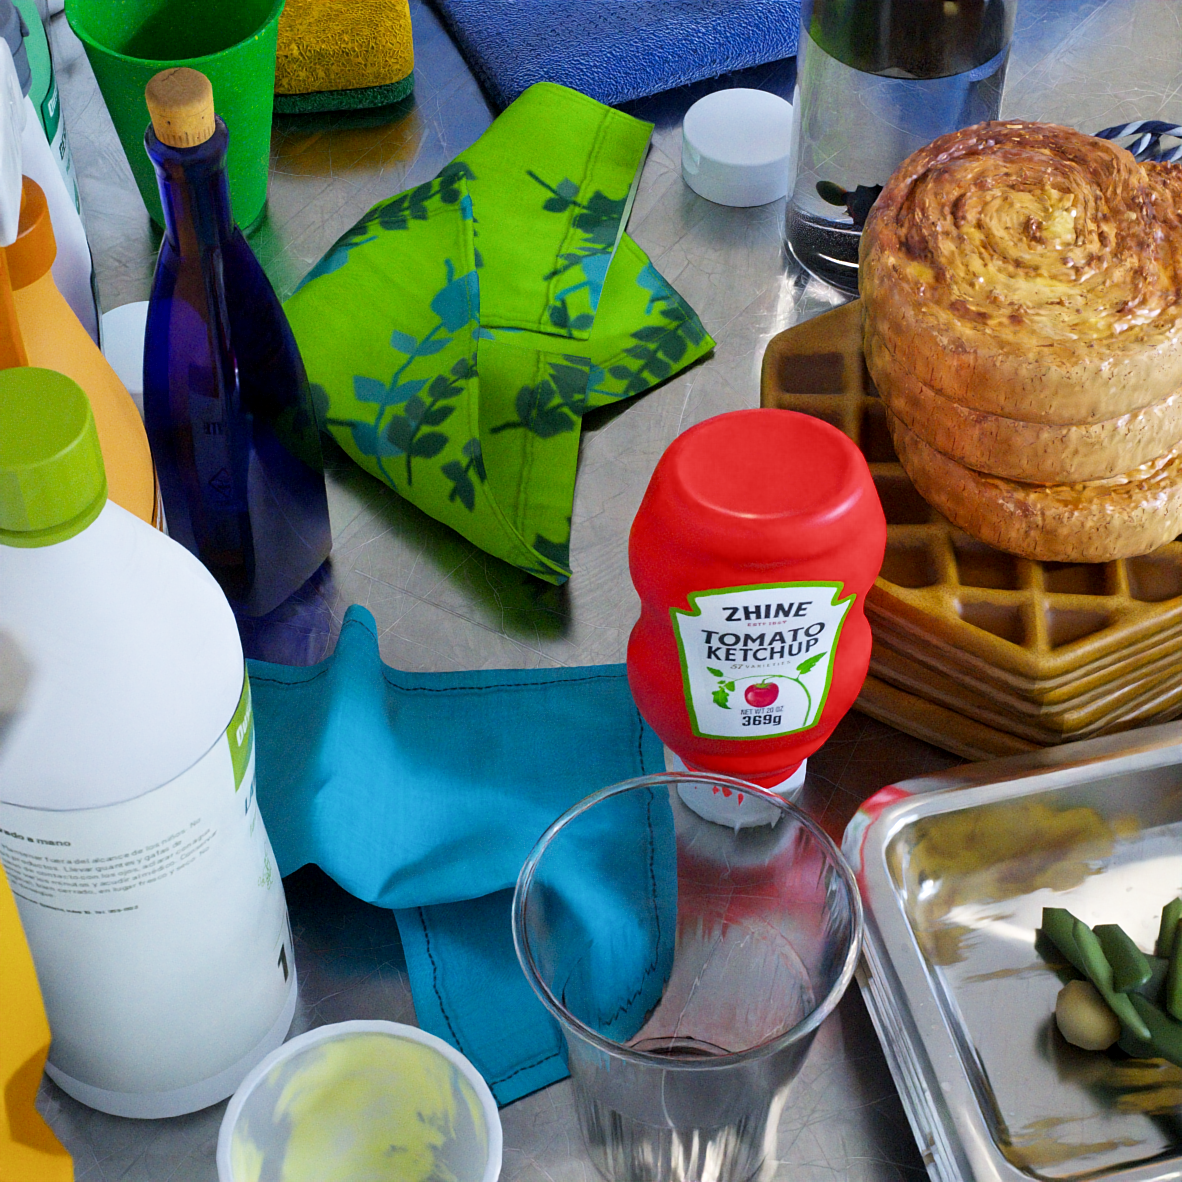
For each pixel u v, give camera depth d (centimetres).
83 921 68.6
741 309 100.3
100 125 107.8
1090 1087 75.4
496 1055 78.3
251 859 71.7
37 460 58.4
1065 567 83.1
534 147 104.8
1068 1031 75.7
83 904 67.8
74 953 70.1
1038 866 80.3
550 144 105.1
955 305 76.5
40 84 91.4
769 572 73.7
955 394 76.9
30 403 59.6
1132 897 79.7
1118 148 81.5
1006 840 79.8
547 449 94.5
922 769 85.6
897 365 80.0
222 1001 73.2
